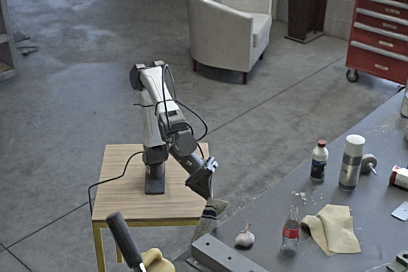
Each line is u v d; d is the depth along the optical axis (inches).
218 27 172.56
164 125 62.89
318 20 221.29
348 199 73.99
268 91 178.60
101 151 147.33
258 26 179.13
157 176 75.35
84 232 119.91
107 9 245.56
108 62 196.66
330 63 198.08
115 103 170.45
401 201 73.74
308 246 66.13
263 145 150.78
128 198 72.68
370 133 88.68
